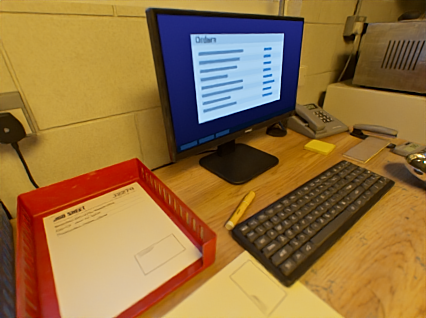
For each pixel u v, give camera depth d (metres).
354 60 1.381
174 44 0.396
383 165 0.655
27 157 0.505
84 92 0.528
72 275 0.361
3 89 0.439
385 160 0.681
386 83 0.988
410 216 0.471
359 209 0.473
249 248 0.389
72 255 0.395
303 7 0.905
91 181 0.536
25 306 0.277
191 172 0.639
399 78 0.948
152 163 0.722
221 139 0.548
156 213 0.485
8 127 0.415
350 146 0.769
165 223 0.459
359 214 0.460
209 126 0.509
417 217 0.468
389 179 0.559
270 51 0.570
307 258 0.371
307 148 0.753
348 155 0.696
